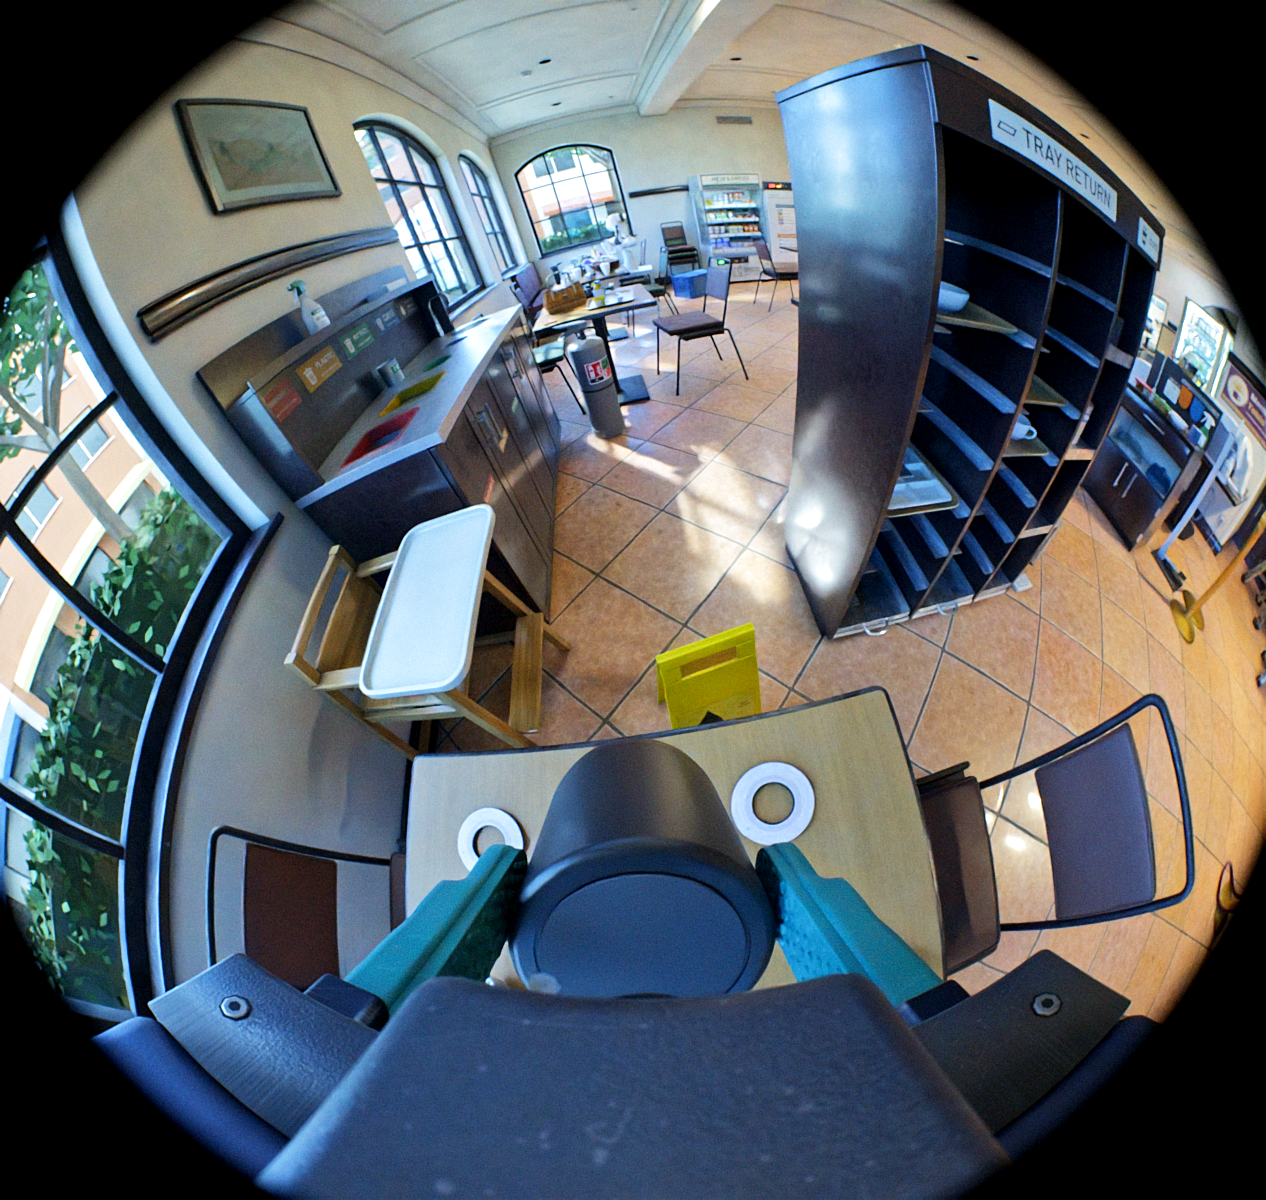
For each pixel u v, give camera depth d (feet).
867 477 2.404
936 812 1.683
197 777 1.414
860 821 1.222
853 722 1.460
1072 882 0.711
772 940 0.222
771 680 4.011
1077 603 3.159
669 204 12.412
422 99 3.257
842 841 1.200
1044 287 0.795
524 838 1.487
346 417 3.467
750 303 11.878
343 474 2.685
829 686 3.801
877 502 2.354
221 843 1.399
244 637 2.144
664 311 12.587
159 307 0.851
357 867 2.603
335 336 3.123
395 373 3.994
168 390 1.259
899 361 1.591
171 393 1.297
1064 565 3.528
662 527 5.647
